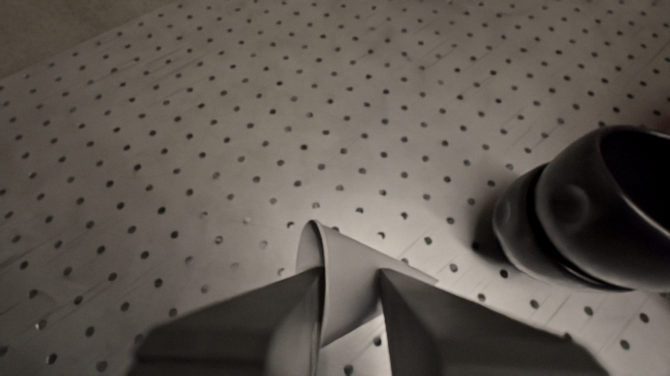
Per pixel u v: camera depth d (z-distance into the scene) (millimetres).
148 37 276
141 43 269
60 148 221
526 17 274
